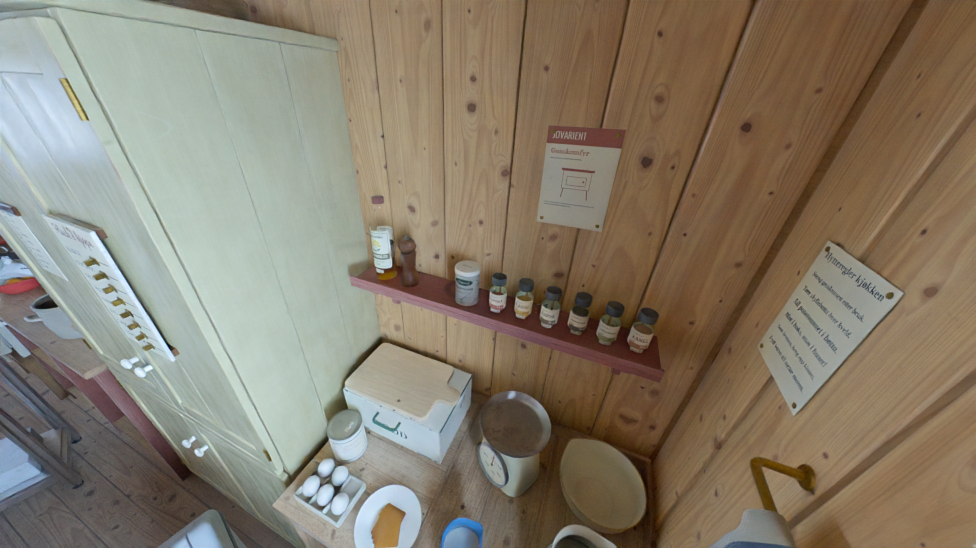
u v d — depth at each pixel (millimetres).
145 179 486
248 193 632
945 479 258
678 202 612
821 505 372
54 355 1271
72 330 1328
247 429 807
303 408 911
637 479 837
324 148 773
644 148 585
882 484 305
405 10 644
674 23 494
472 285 788
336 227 868
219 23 517
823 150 494
